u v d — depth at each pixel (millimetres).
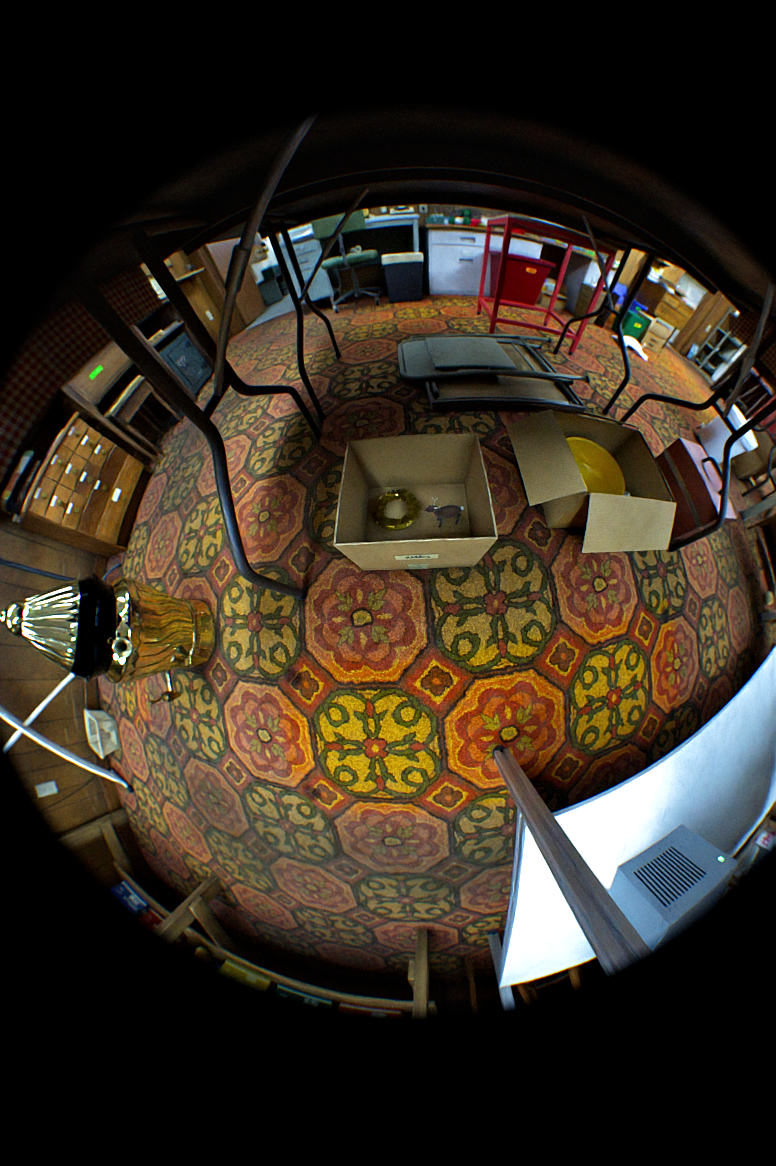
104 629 188
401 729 449
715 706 339
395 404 736
